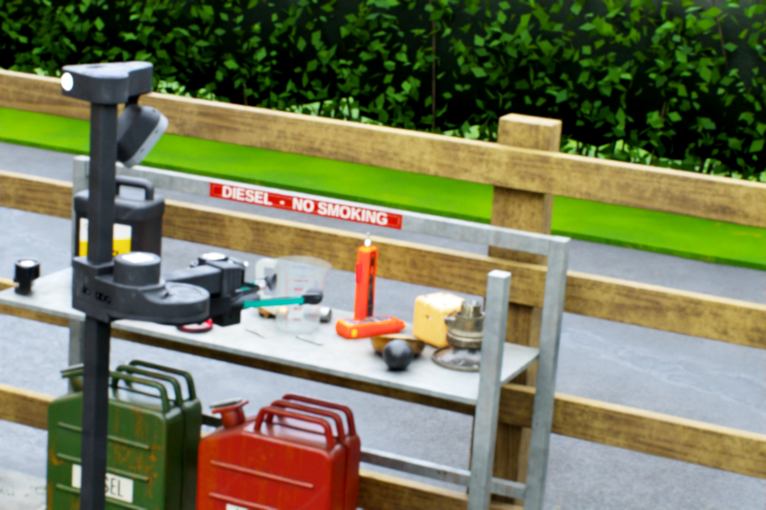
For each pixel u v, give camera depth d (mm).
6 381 5538
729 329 3631
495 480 3847
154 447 3906
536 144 3772
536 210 3803
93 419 3121
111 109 2988
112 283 2996
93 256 3049
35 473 4799
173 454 3931
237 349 3618
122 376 3933
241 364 4168
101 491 3172
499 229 3716
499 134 3804
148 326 3722
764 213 3549
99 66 3069
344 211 3862
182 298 3019
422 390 3450
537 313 3887
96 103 2964
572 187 3715
